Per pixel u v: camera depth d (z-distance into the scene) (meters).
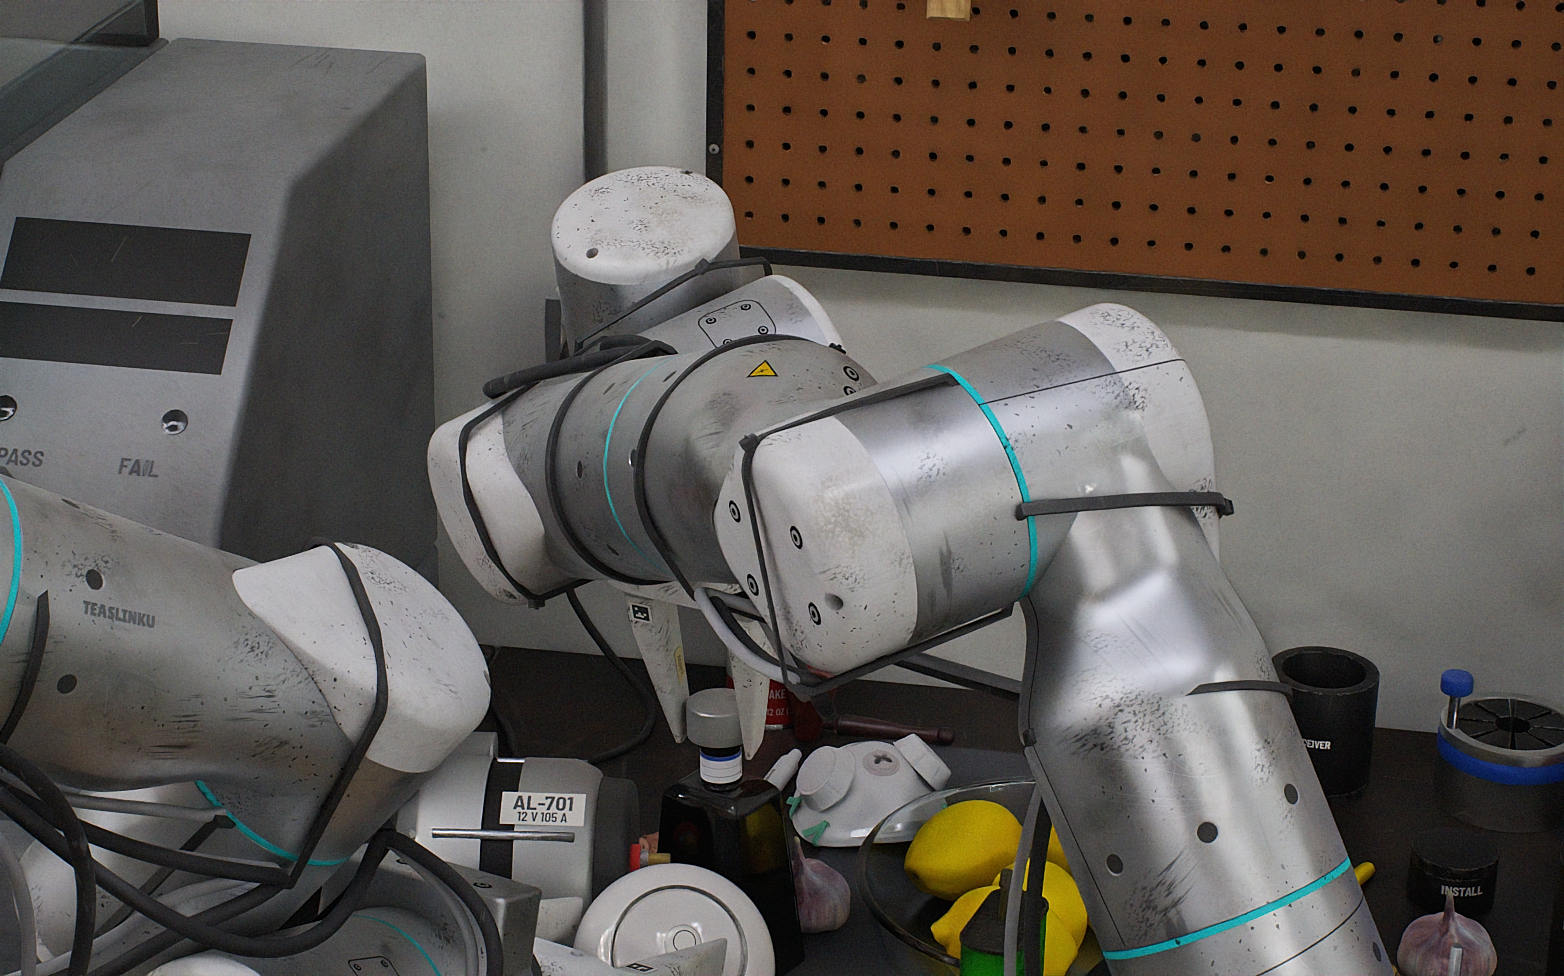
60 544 1.171
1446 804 2.174
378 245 2.099
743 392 1.319
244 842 1.283
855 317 2.253
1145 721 1.209
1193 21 2.109
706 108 2.186
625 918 1.598
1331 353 2.203
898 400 1.235
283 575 1.255
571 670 2.353
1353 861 2.110
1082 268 2.185
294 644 1.242
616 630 2.377
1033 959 1.376
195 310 1.880
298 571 1.262
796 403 1.294
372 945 1.338
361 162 2.045
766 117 2.184
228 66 2.142
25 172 1.930
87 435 1.856
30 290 1.897
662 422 1.362
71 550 1.174
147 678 1.192
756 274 2.254
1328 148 2.125
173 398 1.859
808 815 2.121
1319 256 2.153
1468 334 2.181
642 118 2.226
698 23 2.193
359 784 1.274
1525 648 2.259
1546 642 2.254
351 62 2.157
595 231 1.662
